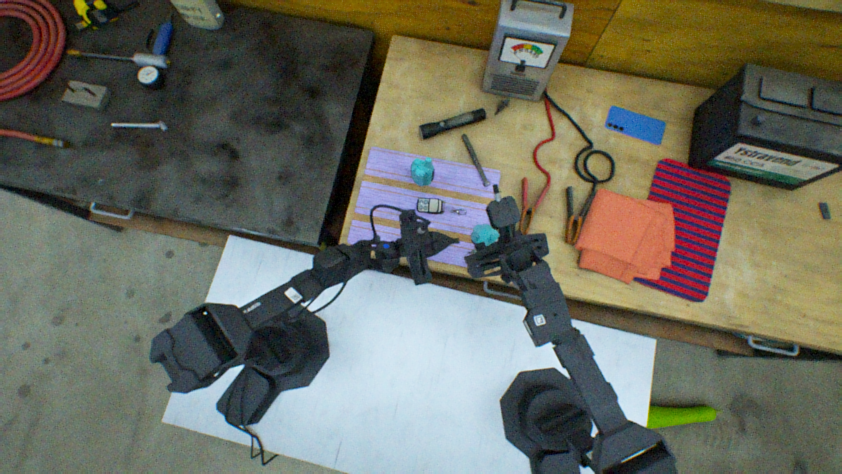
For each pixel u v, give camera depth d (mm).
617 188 1046
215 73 1130
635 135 1077
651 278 979
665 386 1770
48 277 1898
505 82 1046
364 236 1018
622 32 1007
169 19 1149
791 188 1027
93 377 1796
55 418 1760
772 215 1026
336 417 1007
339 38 1152
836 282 988
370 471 980
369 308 1067
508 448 989
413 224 749
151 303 1867
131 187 1056
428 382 1024
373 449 990
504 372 1028
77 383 1791
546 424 870
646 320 1637
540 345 619
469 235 1016
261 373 999
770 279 990
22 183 1061
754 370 1782
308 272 736
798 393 1760
